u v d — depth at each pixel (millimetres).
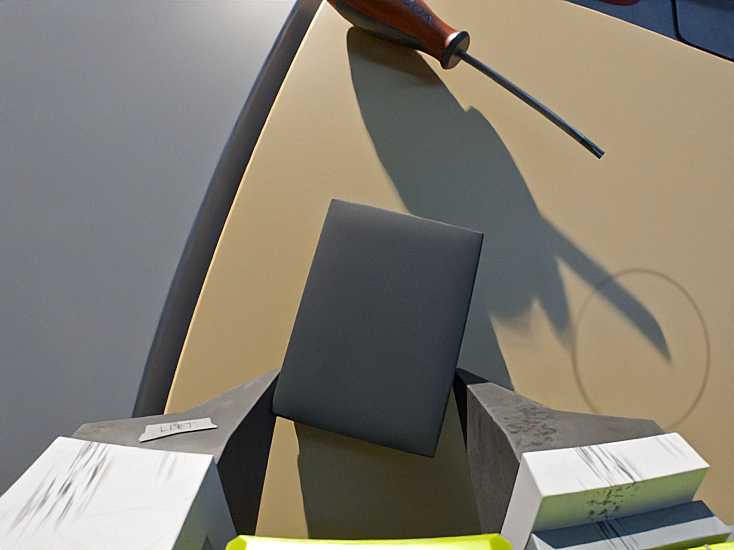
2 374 141
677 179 149
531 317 139
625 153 152
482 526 90
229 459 77
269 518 128
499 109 157
